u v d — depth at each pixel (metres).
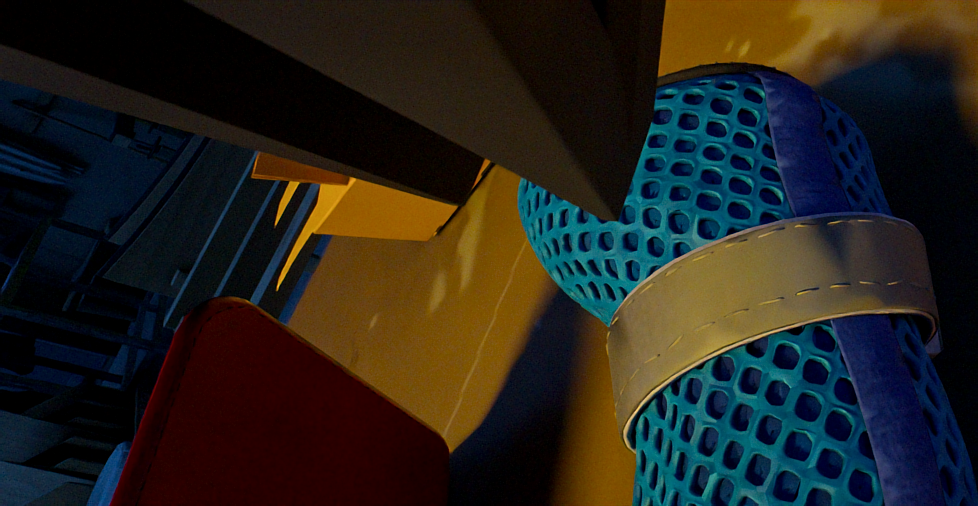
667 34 0.241
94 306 6.396
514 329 0.233
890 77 0.165
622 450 0.177
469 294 0.264
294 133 0.067
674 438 0.099
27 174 6.508
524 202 0.133
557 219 0.120
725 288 0.099
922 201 0.146
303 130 0.068
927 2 0.166
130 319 6.537
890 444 0.090
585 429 0.190
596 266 0.116
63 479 3.656
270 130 0.065
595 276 0.115
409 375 0.272
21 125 6.513
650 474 0.103
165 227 2.101
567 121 0.050
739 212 0.109
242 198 1.865
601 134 0.060
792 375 0.095
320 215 0.272
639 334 0.103
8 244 5.199
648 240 0.110
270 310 1.424
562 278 0.125
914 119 0.155
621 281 0.111
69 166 6.672
